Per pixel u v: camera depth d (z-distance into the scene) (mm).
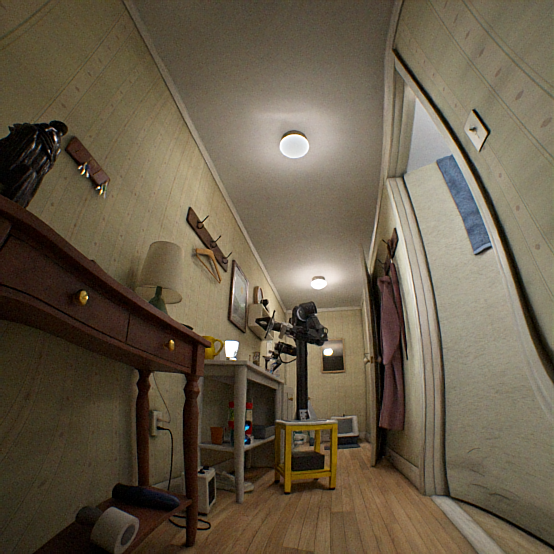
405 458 1548
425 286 1543
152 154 1272
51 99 657
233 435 1417
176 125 1499
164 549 715
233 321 2315
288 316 4989
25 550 577
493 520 923
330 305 4782
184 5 995
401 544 751
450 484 1045
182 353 938
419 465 1189
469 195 1443
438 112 814
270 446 2252
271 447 2246
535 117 450
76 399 708
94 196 879
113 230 1009
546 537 881
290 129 1760
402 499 1069
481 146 601
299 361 1862
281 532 835
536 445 918
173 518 887
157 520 598
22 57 620
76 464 657
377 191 2286
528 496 906
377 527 840
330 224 2753
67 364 702
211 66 1272
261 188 2313
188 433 896
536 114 448
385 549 728
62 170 696
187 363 964
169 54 1166
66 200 730
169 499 675
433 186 1662
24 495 558
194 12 1012
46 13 697
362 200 2408
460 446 1079
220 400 1948
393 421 1789
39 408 580
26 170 396
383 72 1261
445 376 1291
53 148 453
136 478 893
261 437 1831
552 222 425
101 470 737
